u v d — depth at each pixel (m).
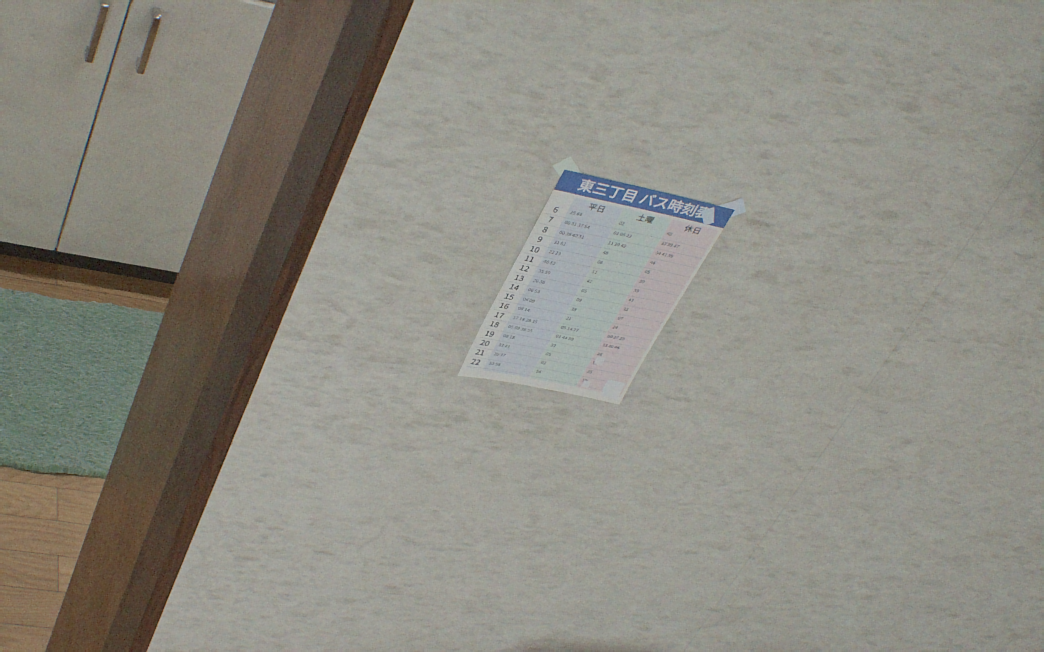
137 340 3.256
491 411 1.425
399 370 1.374
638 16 1.193
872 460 1.563
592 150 1.264
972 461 1.592
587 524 1.545
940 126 1.312
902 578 1.694
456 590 1.572
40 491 2.892
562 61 1.206
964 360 1.496
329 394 1.377
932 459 1.579
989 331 1.477
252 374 1.343
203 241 1.830
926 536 1.655
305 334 1.330
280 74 1.648
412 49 1.176
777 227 1.349
